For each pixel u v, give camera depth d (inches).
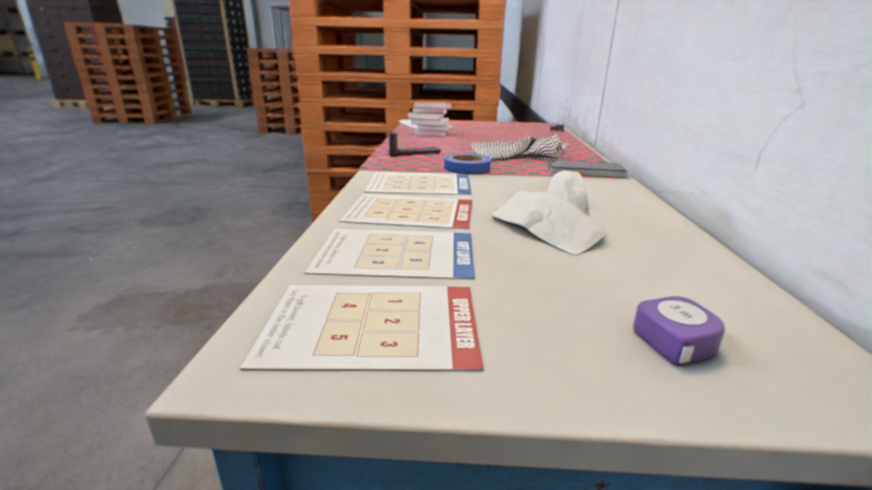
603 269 22.54
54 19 318.42
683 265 23.16
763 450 12.46
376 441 13.05
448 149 49.39
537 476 16.51
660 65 36.92
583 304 19.33
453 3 102.98
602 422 13.13
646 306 16.99
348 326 17.26
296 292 19.59
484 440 12.82
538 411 13.48
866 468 12.52
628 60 44.13
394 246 24.42
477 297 19.70
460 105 103.17
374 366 15.11
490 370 15.18
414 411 13.38
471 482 16.81
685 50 32.85
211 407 13.36
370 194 33.48
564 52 72.34
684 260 23.73
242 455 14.70
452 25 96.28
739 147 26.05
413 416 13.20
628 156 43.15
